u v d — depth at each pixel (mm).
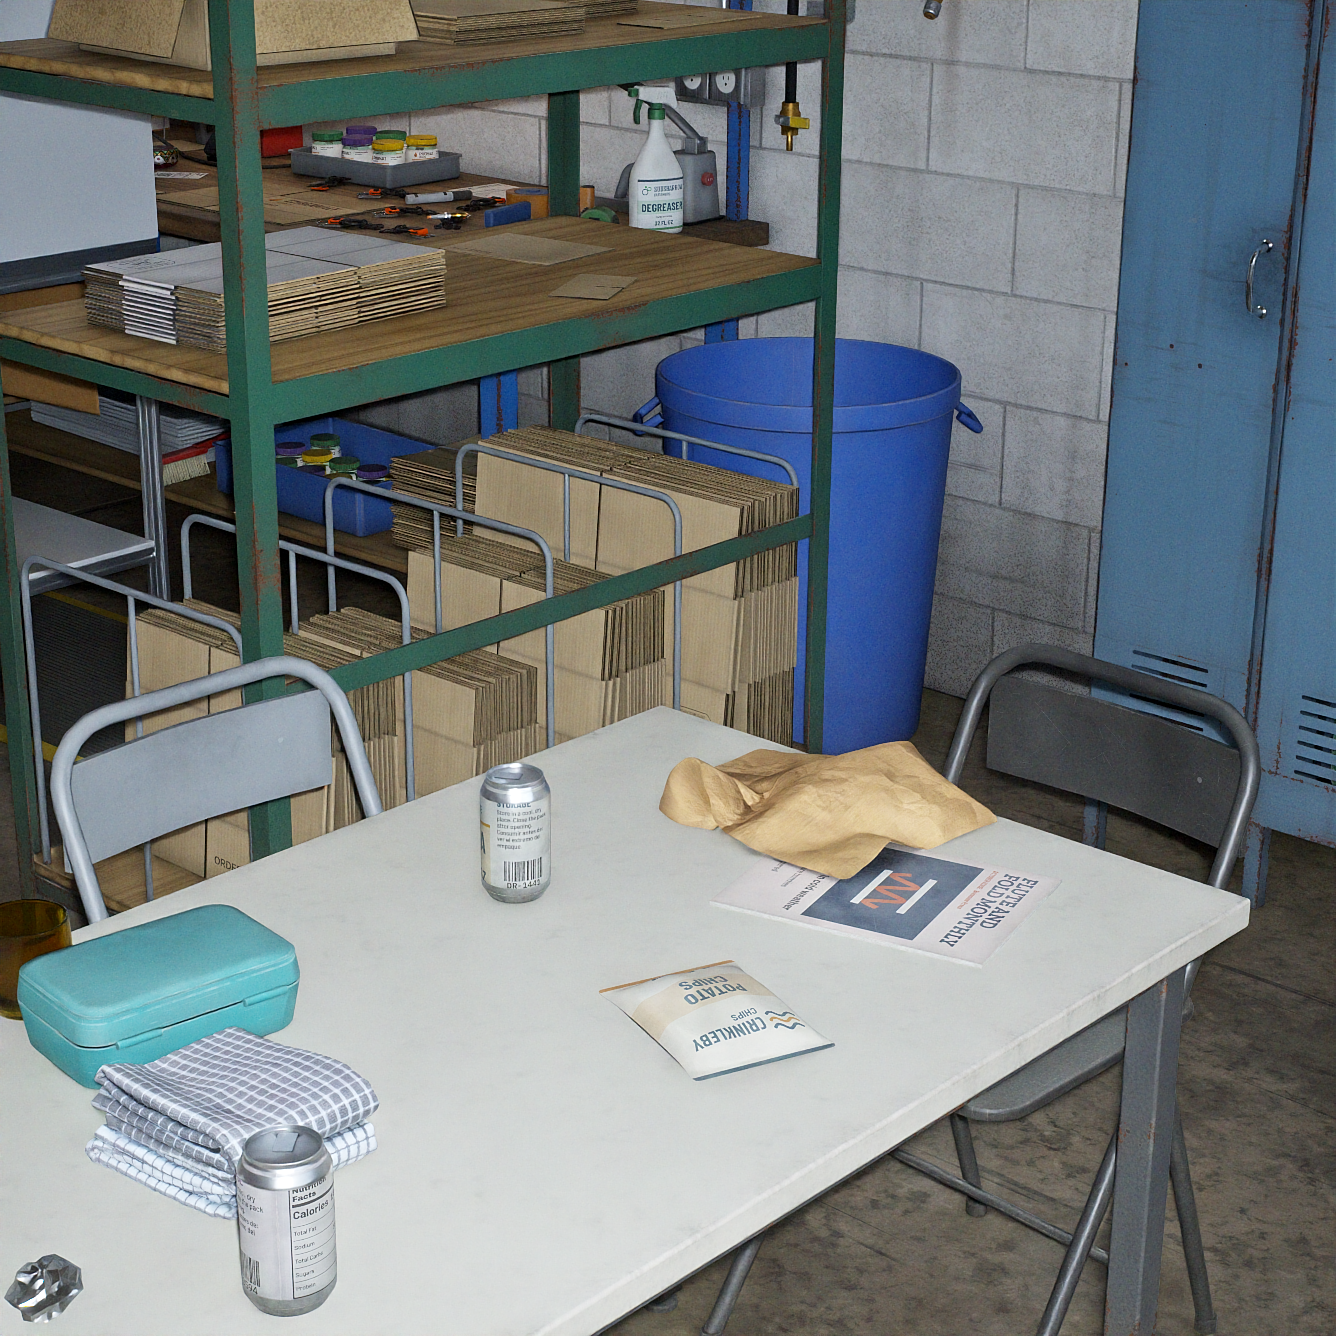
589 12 4019
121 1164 1953
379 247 3785
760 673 4305
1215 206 3858
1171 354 3972
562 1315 1788
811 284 4122
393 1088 2084
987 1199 2938
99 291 3622
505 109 5479
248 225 3240
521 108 5447
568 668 4142
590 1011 2213
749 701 4312
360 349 3523
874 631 4634
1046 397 4726
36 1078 2095
